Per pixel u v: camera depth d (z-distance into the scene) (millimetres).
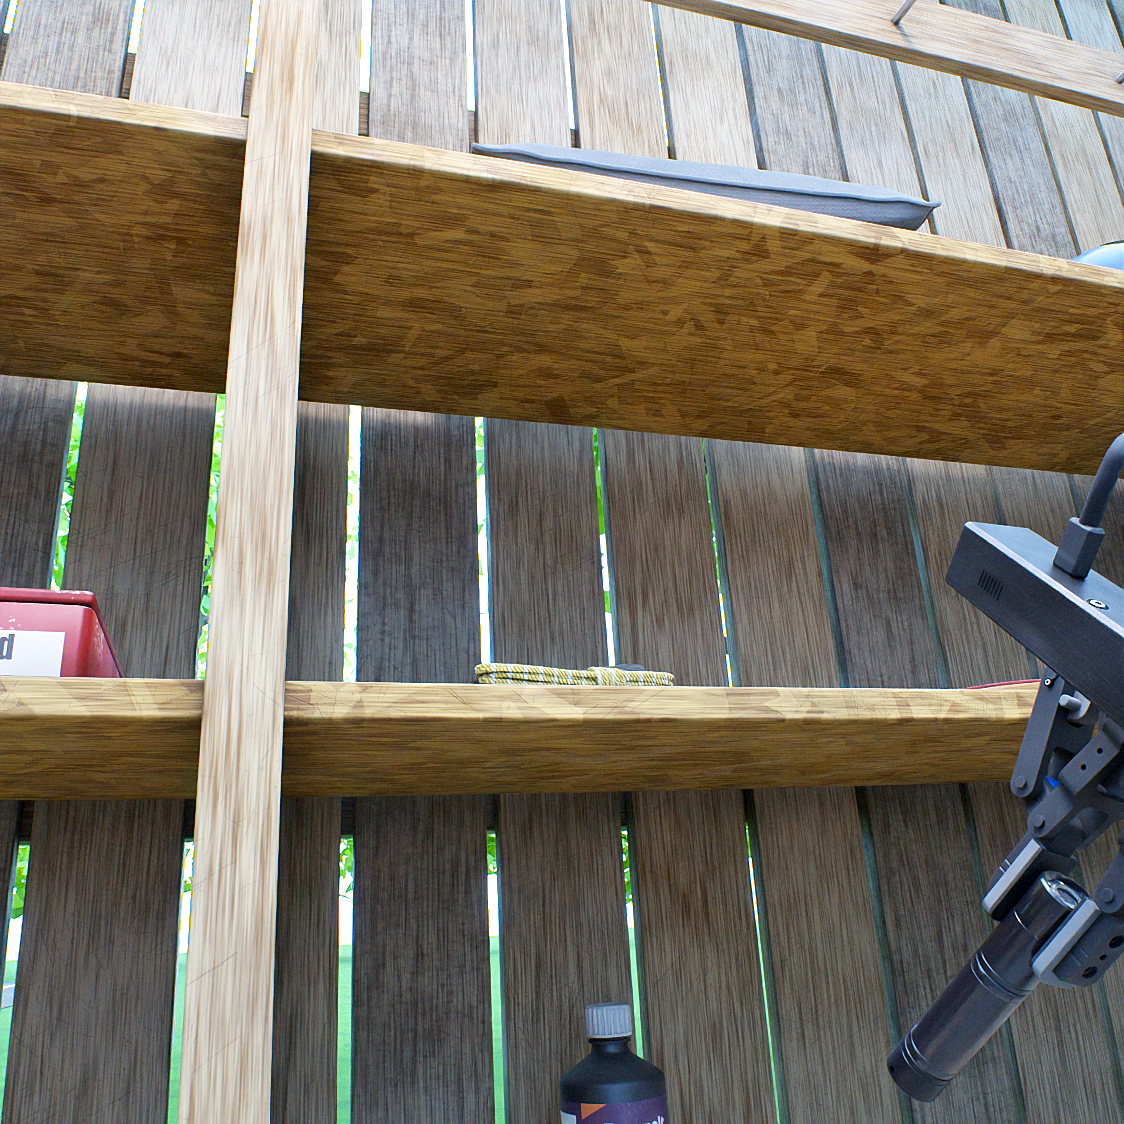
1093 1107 948
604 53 1260
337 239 721
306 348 856
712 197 726
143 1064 737
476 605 945
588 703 559
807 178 809
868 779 920
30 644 519
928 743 716
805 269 786
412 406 964
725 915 909
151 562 871
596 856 894
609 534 1021
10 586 830
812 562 1076
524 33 1232
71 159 628
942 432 1080
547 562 983
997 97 1479
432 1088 788
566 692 557
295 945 796
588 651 962
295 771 677
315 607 899
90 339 823
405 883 838
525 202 695
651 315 837
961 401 1013
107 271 739
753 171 800
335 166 650
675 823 926
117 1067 732
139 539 875
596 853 895
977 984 386
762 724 596
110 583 855
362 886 827
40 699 477
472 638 932
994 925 987
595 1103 701
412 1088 784
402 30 1175
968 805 1033
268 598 512
